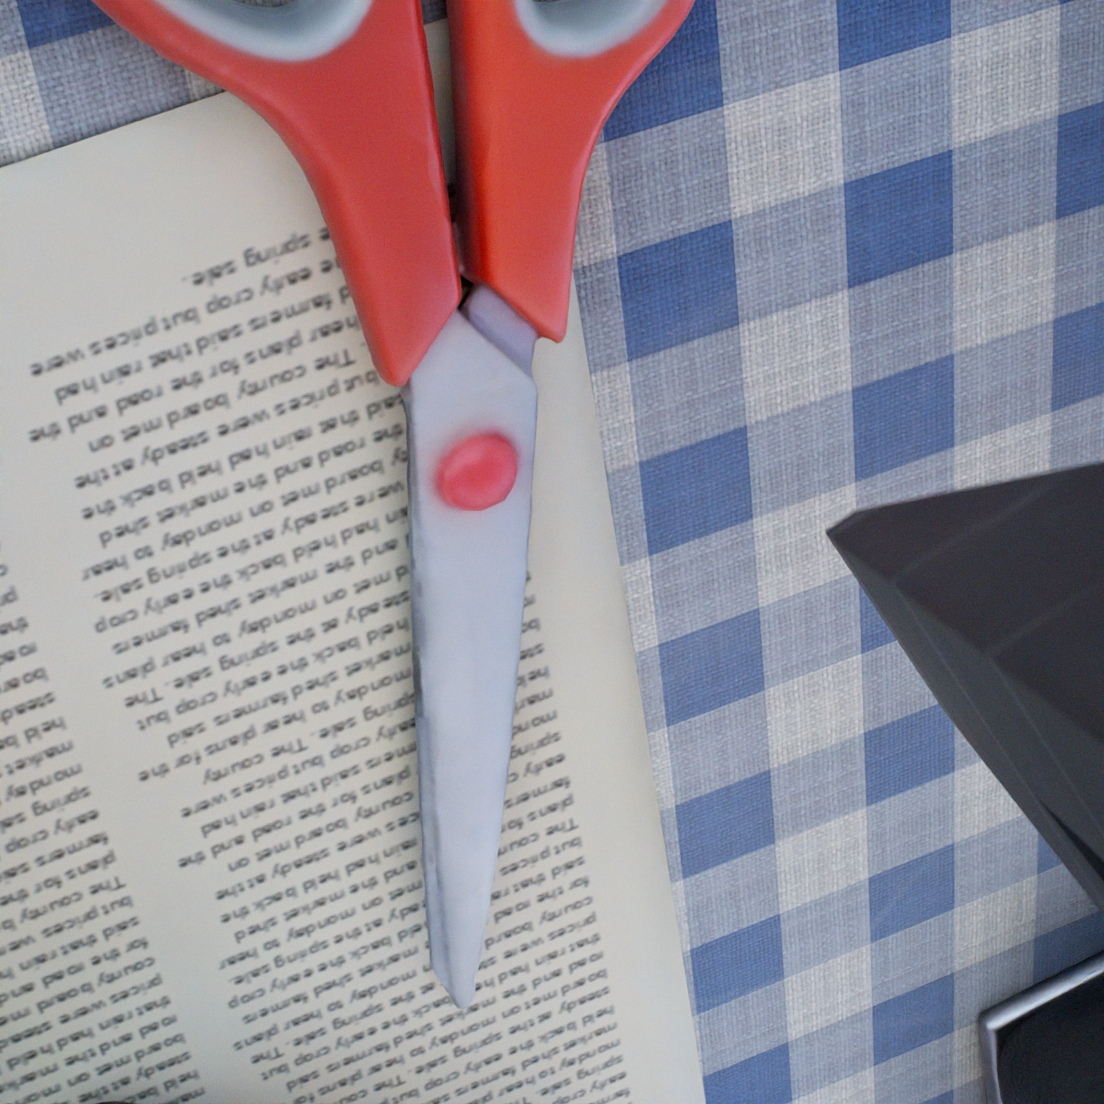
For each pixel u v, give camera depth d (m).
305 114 0.256
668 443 0.316
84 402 0.277
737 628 0.340
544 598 0.322
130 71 0.257
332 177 0.261
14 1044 0.329
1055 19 0.302
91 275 0.268
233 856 0.326
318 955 0.343
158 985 0.334
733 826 0.363
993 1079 0.423
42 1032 0.330
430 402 0.286
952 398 0.332
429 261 0.272
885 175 0.305
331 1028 0.353
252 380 0.285
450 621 0.307
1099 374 0.341
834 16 0.289
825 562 0.340
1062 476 0.081
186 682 0.306
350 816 0.330
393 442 0.298
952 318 0.324
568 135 0.270
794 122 0.295
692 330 0.307
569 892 0.357
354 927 0.343
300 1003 0.347
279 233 0.275
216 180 0.268
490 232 0.274
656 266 0.299
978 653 0.070
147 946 0.329
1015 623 0.068
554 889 0.355
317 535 0.301
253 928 0.335
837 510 0.335
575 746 0.340
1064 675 0.061
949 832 0.385
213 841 0.323
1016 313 0.328
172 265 0.272
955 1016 0.414
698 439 0.318
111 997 0.331
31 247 0.263
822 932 0.386
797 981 0.391
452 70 0.266
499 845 0.345
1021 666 0.064
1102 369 0.340
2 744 0.300
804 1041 0.401
